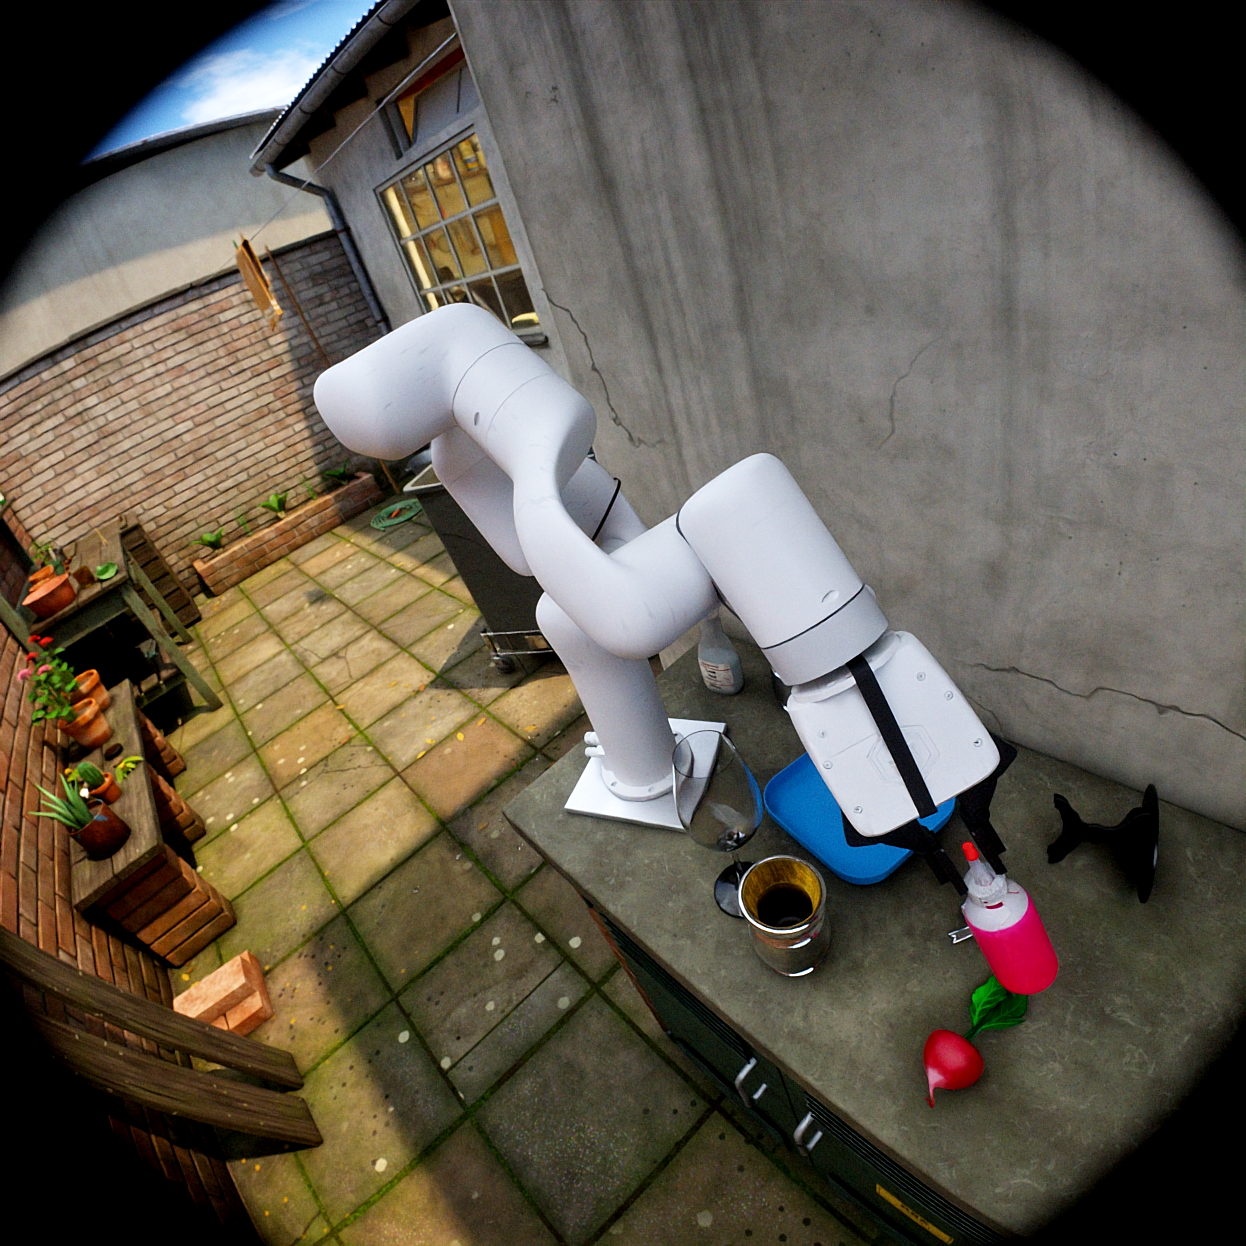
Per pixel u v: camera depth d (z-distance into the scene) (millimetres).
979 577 658
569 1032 1432
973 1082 464
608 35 578
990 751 368
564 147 711
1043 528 575
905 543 704
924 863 656
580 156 704
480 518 652
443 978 1624
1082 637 605
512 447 456
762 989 600
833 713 381
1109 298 427
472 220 3405
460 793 2174
